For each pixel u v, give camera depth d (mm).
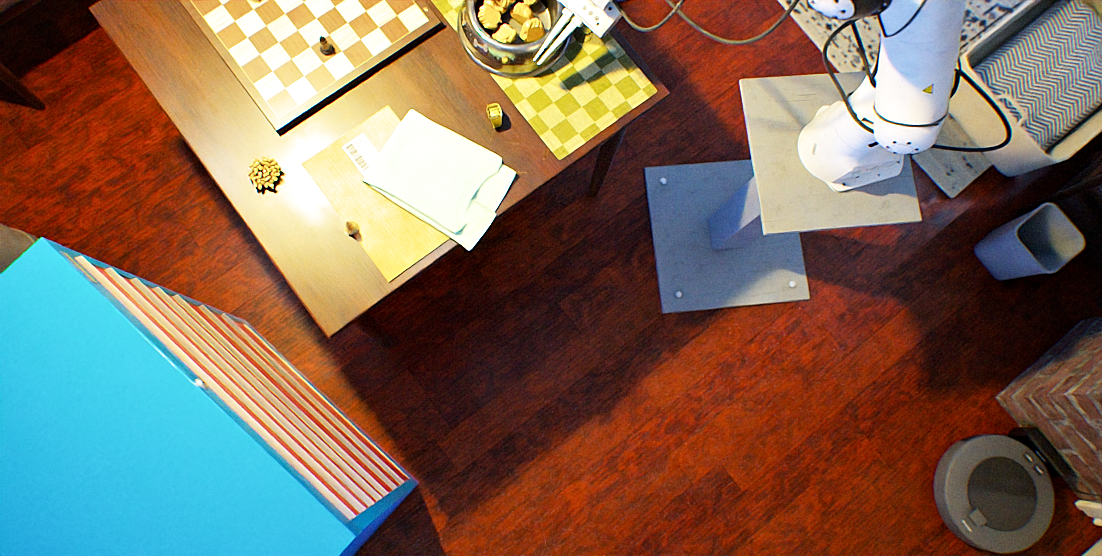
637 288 2288
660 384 2241
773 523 2190
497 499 2153
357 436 2019
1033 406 2168
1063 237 2226
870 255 2354
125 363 1168
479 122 1560
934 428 2270
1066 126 2375
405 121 1529
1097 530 2246
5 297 1174
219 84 1539
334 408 2109
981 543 2134
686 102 2405
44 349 1163
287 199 1506
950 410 2283
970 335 2329
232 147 1518
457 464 2163
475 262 2270
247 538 1134
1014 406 2246
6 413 1143
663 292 2277
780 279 2307
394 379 2194
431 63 1576
